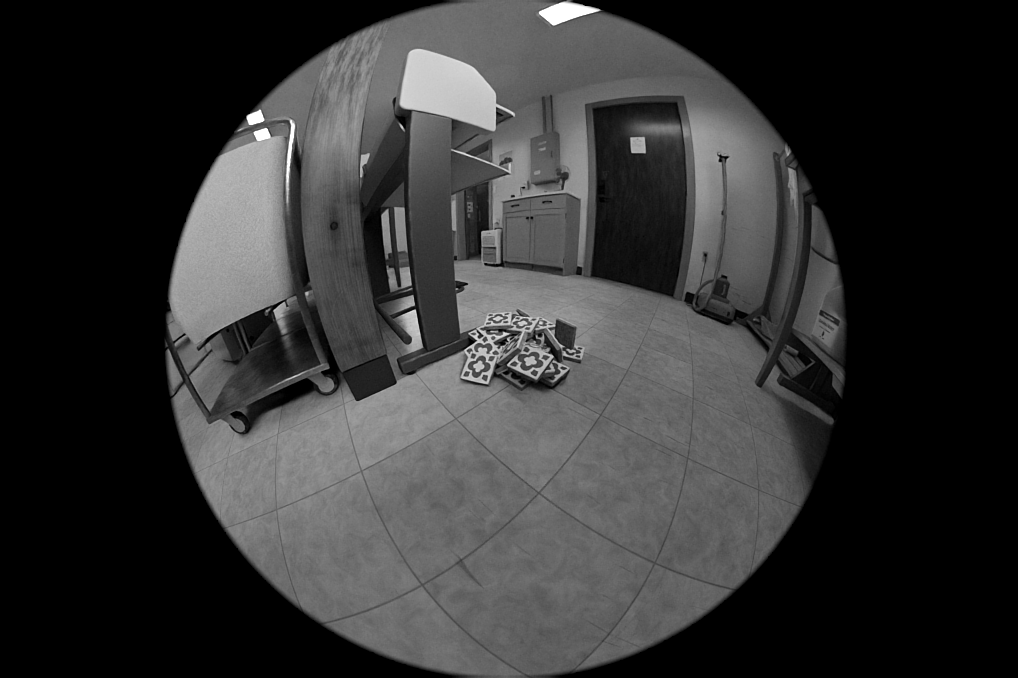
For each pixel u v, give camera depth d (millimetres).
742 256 841
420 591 106
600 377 523
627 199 1441
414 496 241
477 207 4609
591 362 591
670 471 247
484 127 386
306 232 226
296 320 663
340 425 343
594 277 2037
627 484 249
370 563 123
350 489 222
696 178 874
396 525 190
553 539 188
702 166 772
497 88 1171
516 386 493
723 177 619
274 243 210
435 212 422
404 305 1139
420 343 704
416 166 335
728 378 445
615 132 1146
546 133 1591
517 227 2151
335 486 216
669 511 181
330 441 299
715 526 116
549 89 1143
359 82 115
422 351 557
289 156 137
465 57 625
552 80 974
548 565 153
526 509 235
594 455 314
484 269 2413
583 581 123
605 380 510
